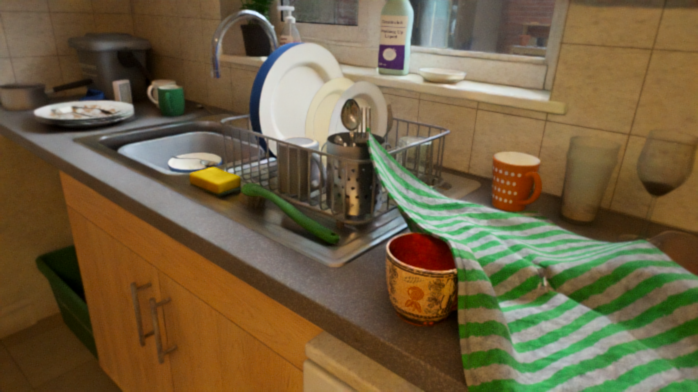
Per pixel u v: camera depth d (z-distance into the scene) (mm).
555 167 945
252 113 933
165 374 1118
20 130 1290
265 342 768
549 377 462
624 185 871
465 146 1065
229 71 1570
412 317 538
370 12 1298
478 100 1010
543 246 701
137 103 1694
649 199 850
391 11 1145
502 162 842
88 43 1562
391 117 761
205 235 741
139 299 1099
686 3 742
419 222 588
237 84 1560
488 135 1022
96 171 1001
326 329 583
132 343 1219
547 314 553
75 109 1449
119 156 1097
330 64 1028
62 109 1419
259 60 1447
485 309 486
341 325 561
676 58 769
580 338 509
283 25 1563
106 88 1649
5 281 1779
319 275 642
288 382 754
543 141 947
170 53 1782
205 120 1473
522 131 970
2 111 1498
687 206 814
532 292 594
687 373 467
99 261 1218
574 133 904
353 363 567
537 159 868
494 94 983
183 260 888
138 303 1010
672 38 766
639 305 535
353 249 710
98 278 1261
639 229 822
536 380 463
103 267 1209
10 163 1688
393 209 834
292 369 735
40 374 1639
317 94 932
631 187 864
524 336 526
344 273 649
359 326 542
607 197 896
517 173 835
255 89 924
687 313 500
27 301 1849
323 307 576
